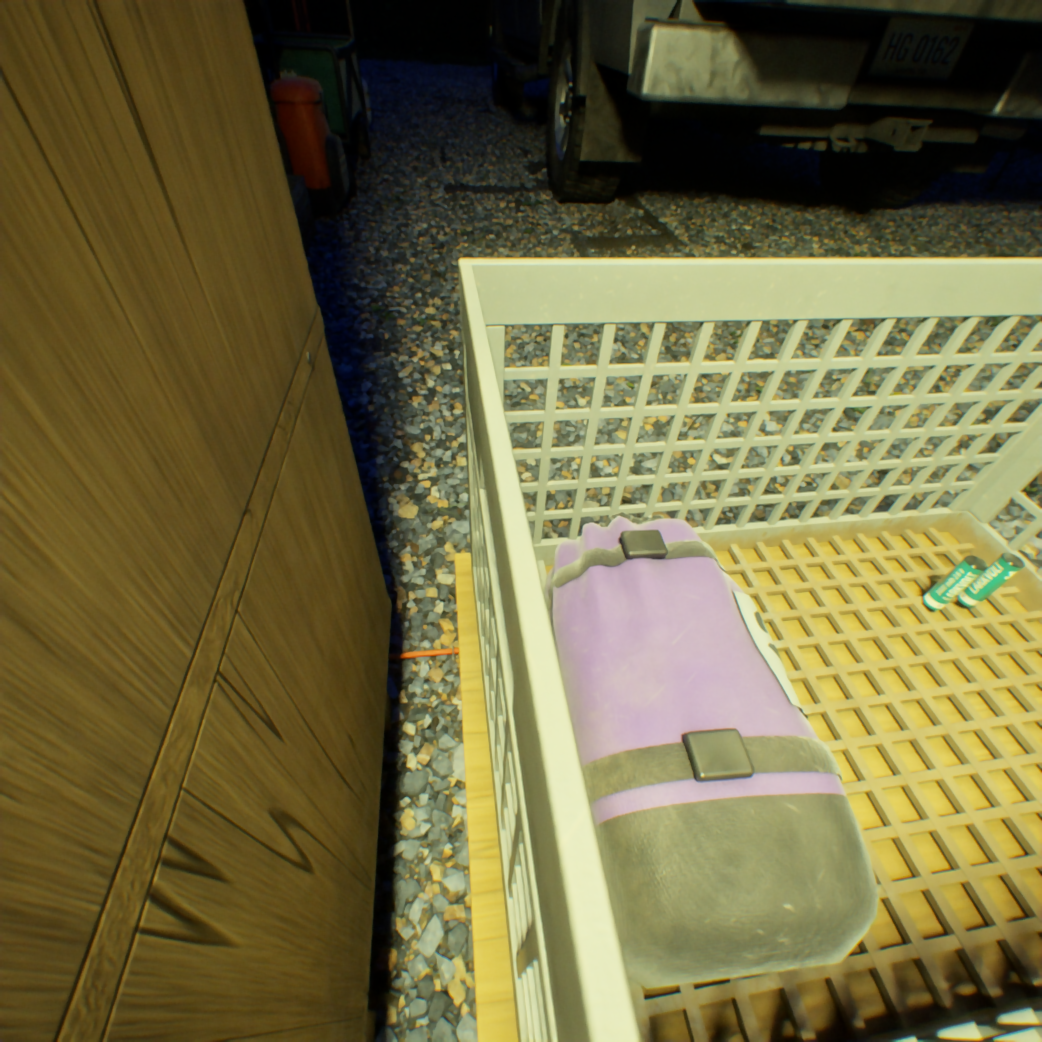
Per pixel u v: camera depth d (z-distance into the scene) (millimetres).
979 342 1695
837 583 521
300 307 302
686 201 2841
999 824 378
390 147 3464
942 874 345
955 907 340
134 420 138
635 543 352
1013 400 464
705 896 220
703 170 3422
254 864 195
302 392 296
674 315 351
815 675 446
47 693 104
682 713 273
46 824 102
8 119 104
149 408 146
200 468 172
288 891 228
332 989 283
